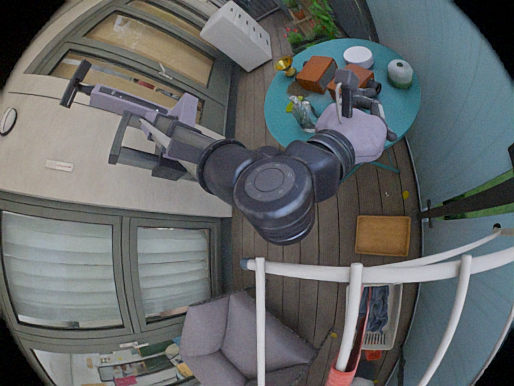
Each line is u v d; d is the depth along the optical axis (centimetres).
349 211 98.2
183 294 132.7
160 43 128.9
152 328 96.3
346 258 95.3
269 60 161.9
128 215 101.2
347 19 62.4
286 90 53.4
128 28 85.1
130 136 91.0
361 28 53.4
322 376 82.3
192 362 77.9
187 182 129.1
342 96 13.7
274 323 83.3
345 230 98.4
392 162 82.3
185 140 25.6
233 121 184.7
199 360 79.4
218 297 90.4
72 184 58.6
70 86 28.9
